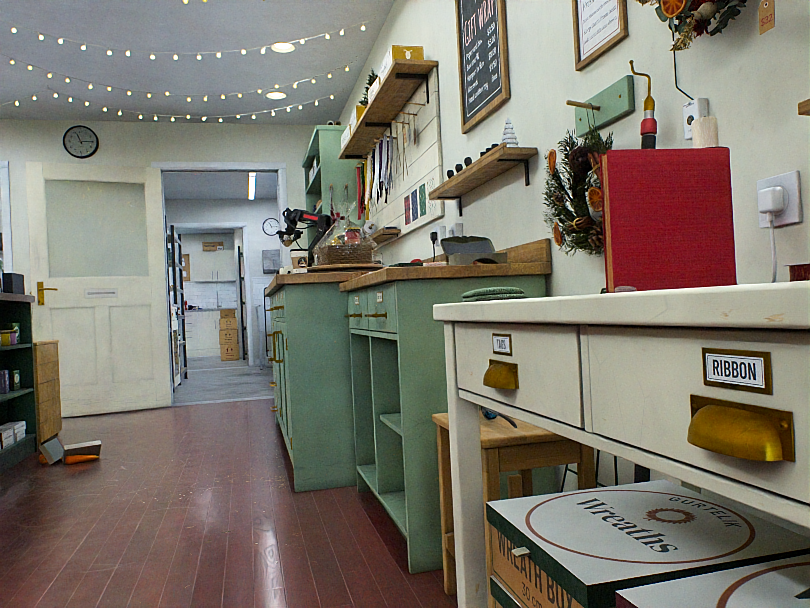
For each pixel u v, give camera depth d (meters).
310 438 2.647
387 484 2.185
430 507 1.781
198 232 12.637
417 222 3.208
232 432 4.068
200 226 9.085
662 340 0.559
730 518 0.972
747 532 0.912
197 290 12.758
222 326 10.748
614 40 1.490
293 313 2.640
